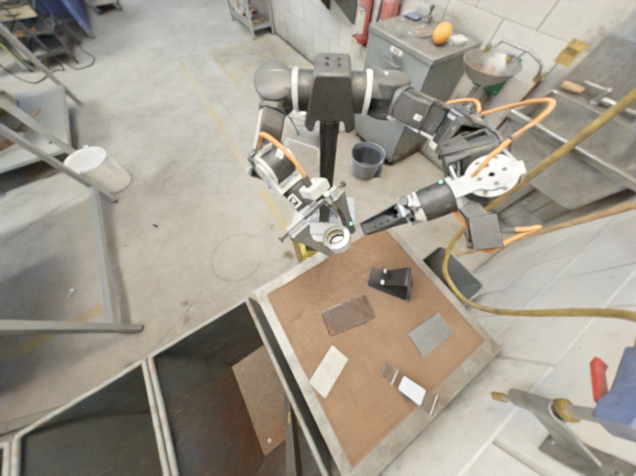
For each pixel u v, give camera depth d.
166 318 1.353
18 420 0.766
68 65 2.755
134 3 3.952
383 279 0.595
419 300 0.572
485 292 0.969
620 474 0.218
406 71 1.343
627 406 0.202
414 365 0.501
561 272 0.686
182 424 0.559
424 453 0.398
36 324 0.824
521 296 0.712
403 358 0.507
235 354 0.922
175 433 0.526
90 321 1.342
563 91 1.062
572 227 1.013
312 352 0.513
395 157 1.884
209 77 2.735
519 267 0.980
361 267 0.615
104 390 0.587
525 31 1.120
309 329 0.537
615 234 0.687
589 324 0.426
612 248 0.623
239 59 2.965
